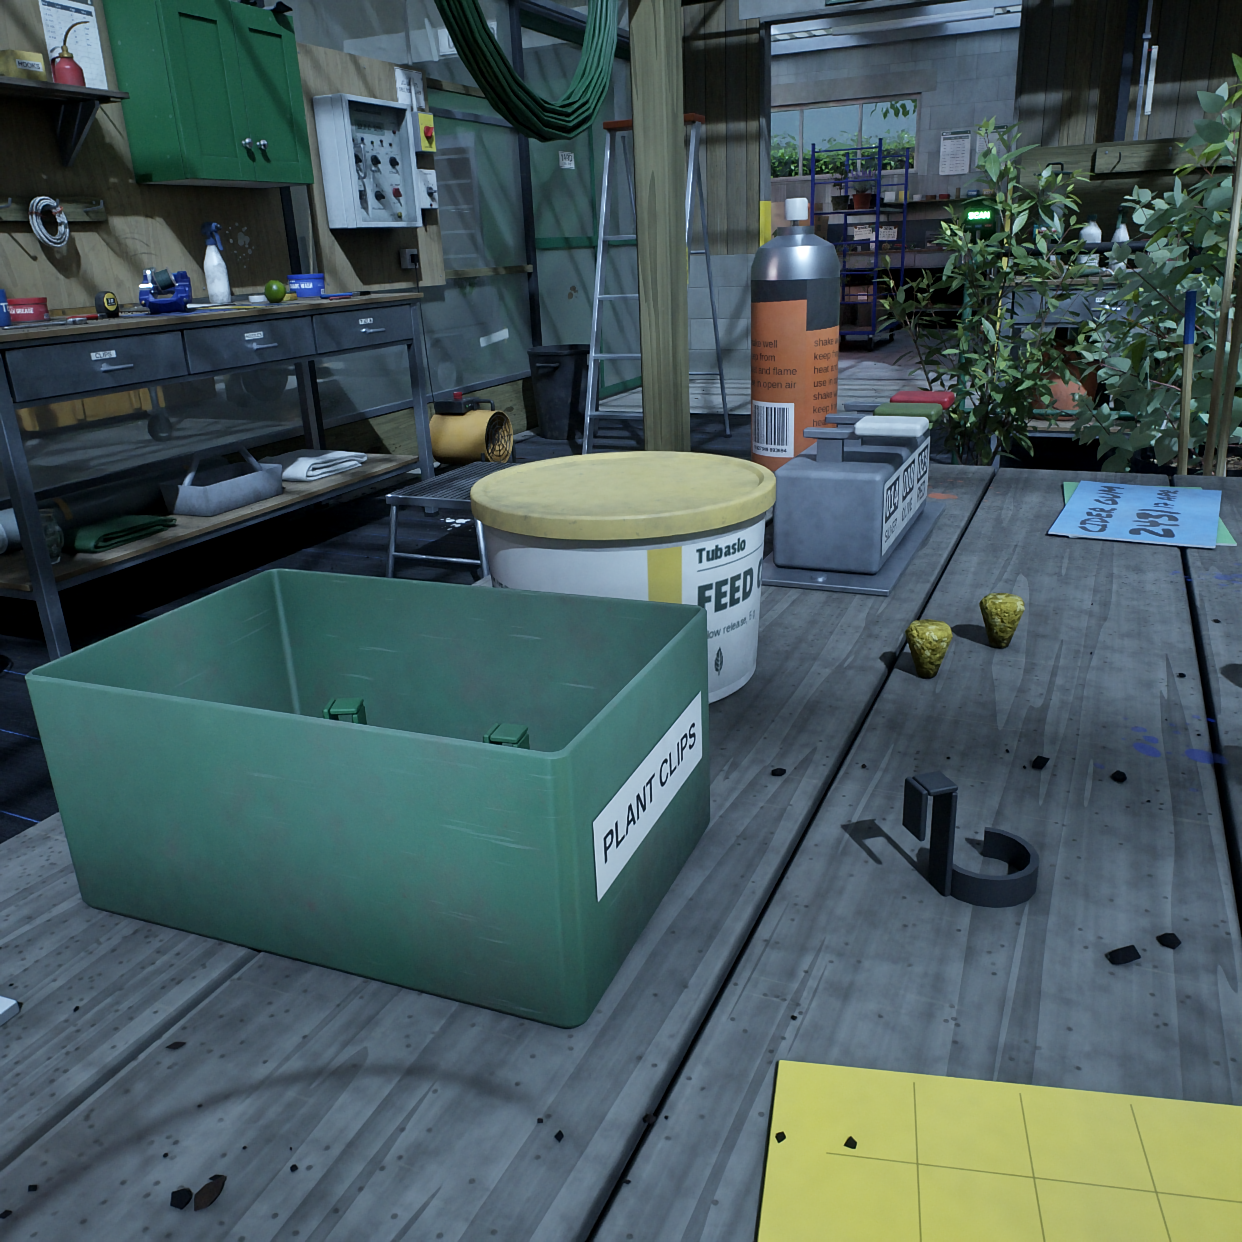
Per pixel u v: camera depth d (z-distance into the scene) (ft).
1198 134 4.462
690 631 0.987
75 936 0.980
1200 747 1.240
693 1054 0.806
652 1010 0.853
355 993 0.888
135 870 0.968
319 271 14.372
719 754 1.274
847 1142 0.710
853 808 1.141
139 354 9.403
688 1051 0.836
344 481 12.425
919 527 2.165
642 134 2.619
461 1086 0.784
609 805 0.831
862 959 0.903
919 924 0.945
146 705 0.888
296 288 12.938
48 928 0.994
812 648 1.589
